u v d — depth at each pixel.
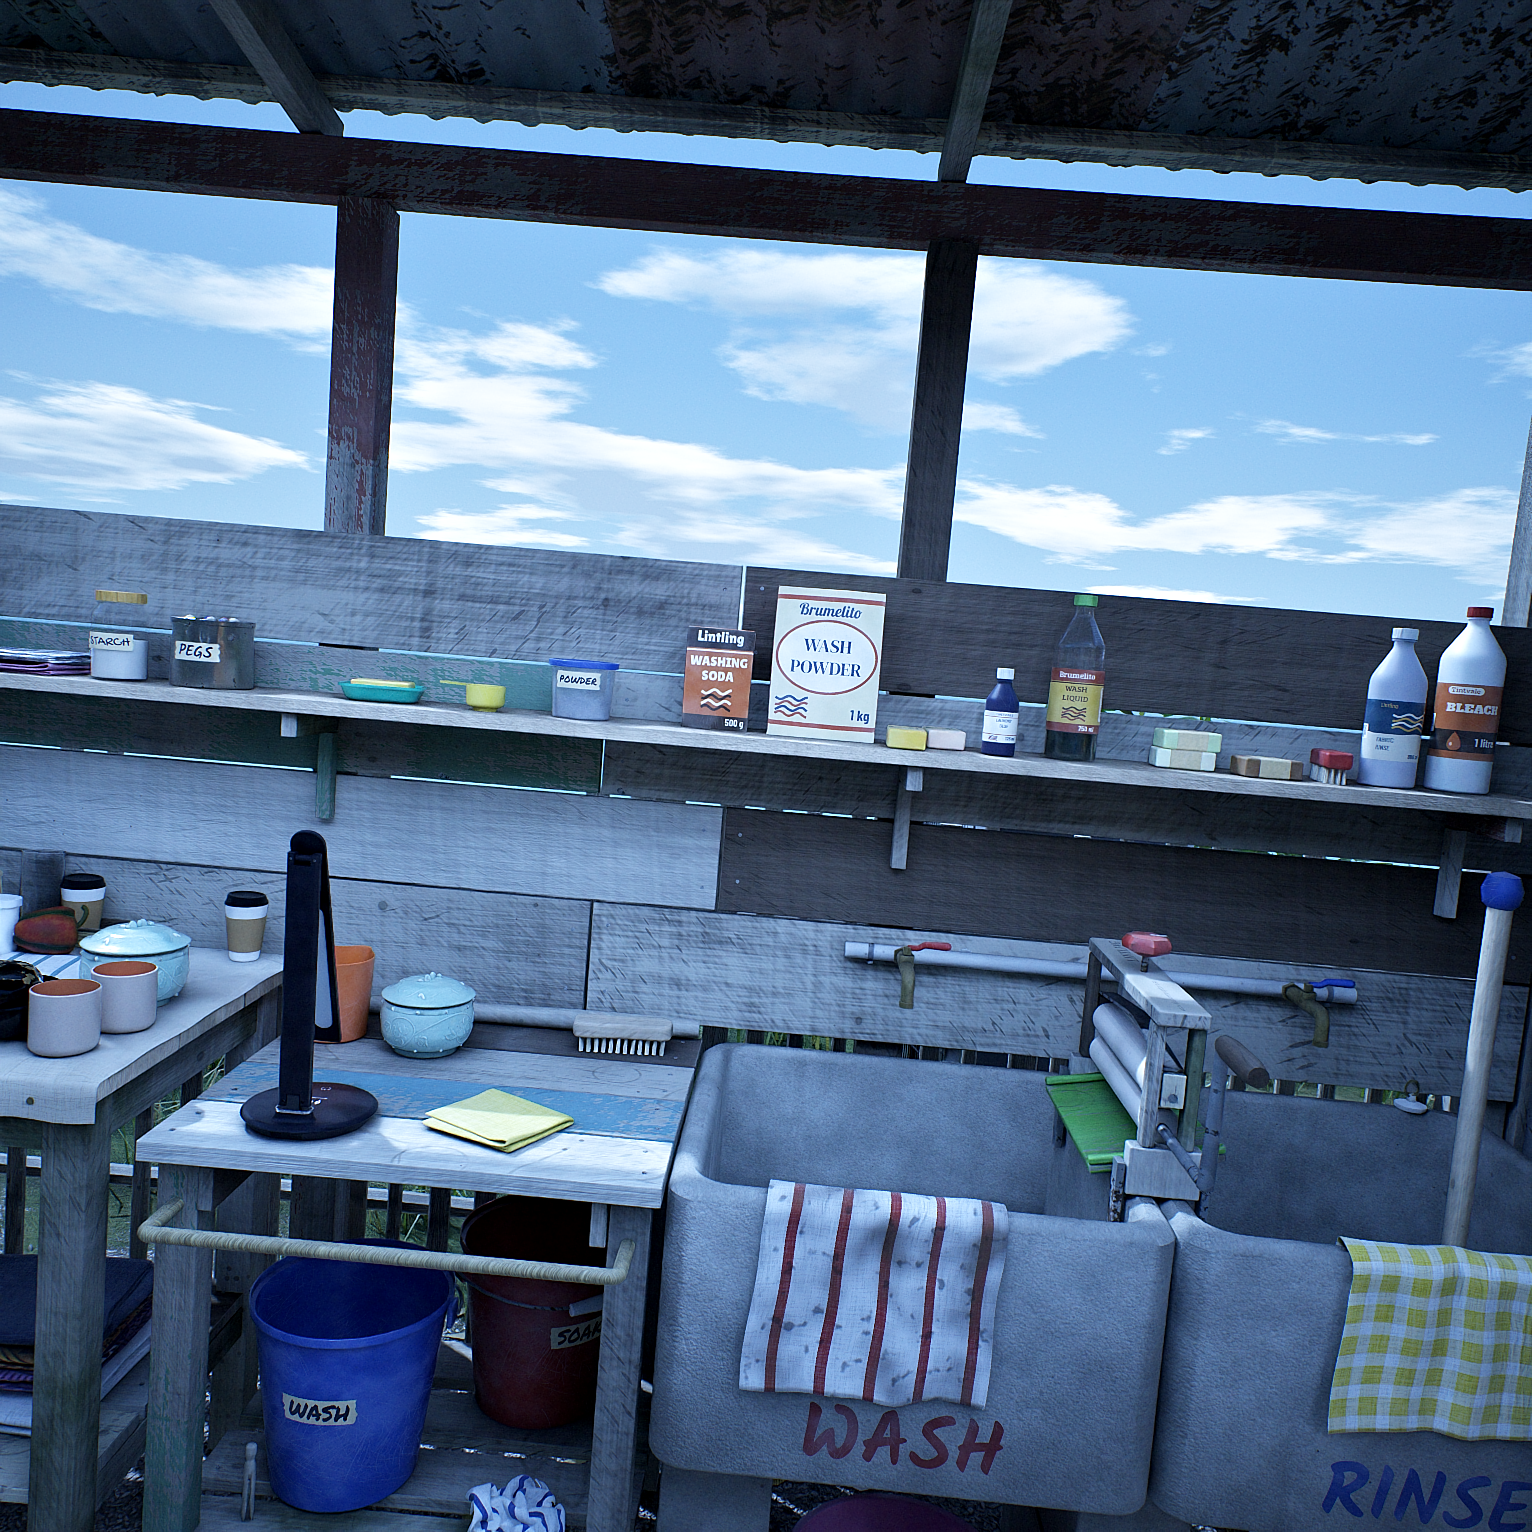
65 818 2.127
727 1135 2.084
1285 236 1.996
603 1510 1.599
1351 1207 2.056
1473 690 1.903
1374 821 2.045
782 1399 1.547
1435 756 1.943
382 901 2.120
